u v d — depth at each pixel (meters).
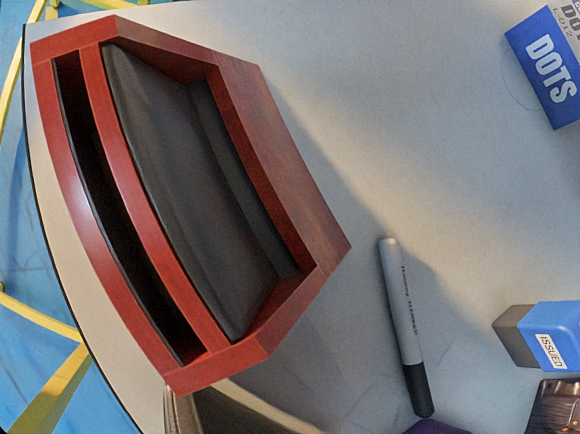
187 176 0.125
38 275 0.529
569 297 0.311
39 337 0.425
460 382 0.224
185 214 0.110
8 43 0.692
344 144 0.264
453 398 0.214
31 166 0.137
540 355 0.226
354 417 0.176
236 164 0.187
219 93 0.188
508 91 0.374
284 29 0.274
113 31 0.112
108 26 0.111
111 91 0.106
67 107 0.101
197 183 0.132
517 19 0.429
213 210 0.133
